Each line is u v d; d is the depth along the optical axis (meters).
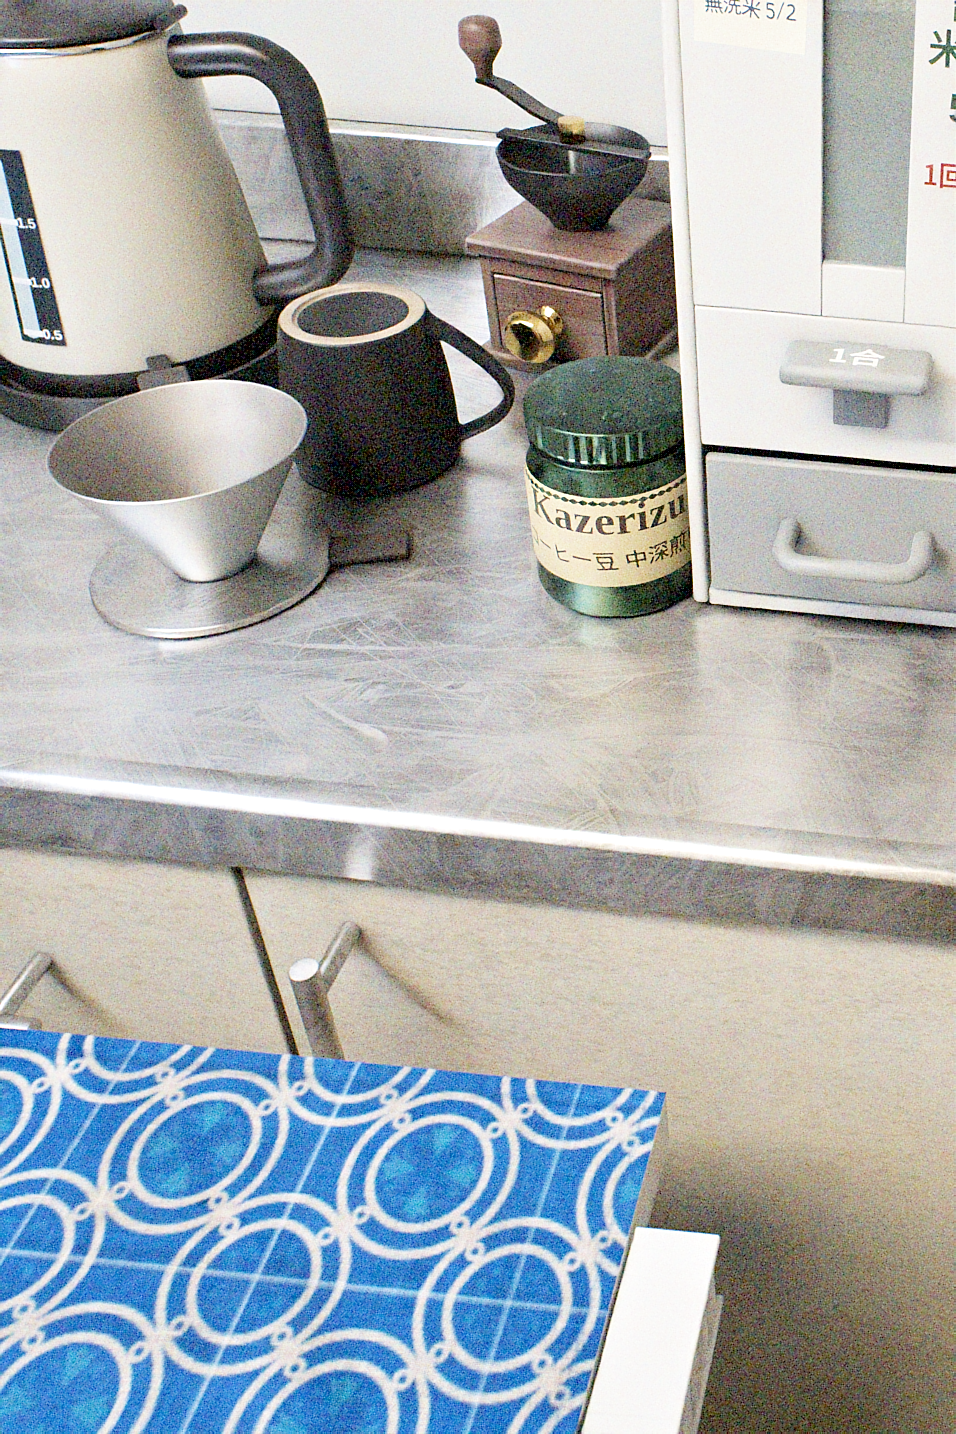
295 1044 0.708
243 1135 0.520
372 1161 0.515
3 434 0.815
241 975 0.673
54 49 0.737
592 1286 0.482
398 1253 0.488
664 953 0.637
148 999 0.689
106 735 0.622
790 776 0.623
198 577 0.700
